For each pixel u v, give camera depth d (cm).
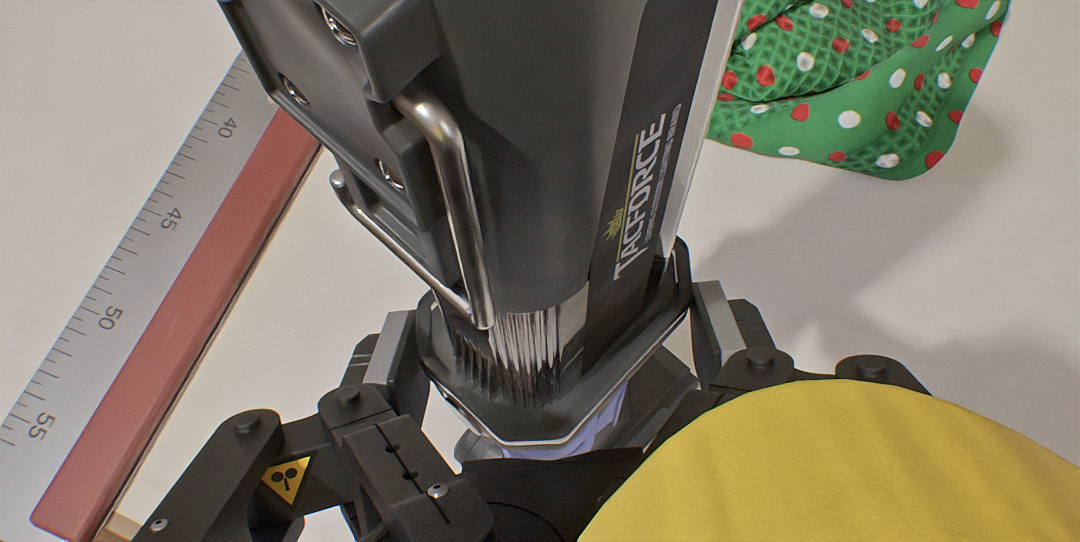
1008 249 41.2
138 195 43.4
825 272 41.0
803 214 42.1
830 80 42.2
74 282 42.0
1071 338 39.7
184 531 15.3
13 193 43.7
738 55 43.3
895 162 41.1
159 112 45.0
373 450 15.8
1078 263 40.8
